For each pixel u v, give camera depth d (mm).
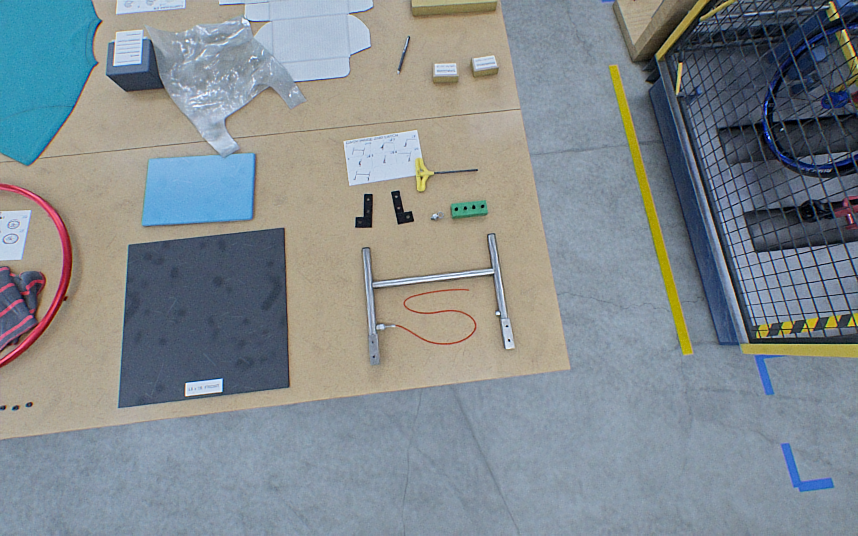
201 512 1649
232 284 1001
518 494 1669
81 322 984
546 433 1725
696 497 1668
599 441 1718
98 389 947
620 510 1656
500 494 1668
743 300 1542
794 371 1789
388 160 1088
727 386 1773
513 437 1720
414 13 1192
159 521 1641
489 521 1645
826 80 1696
